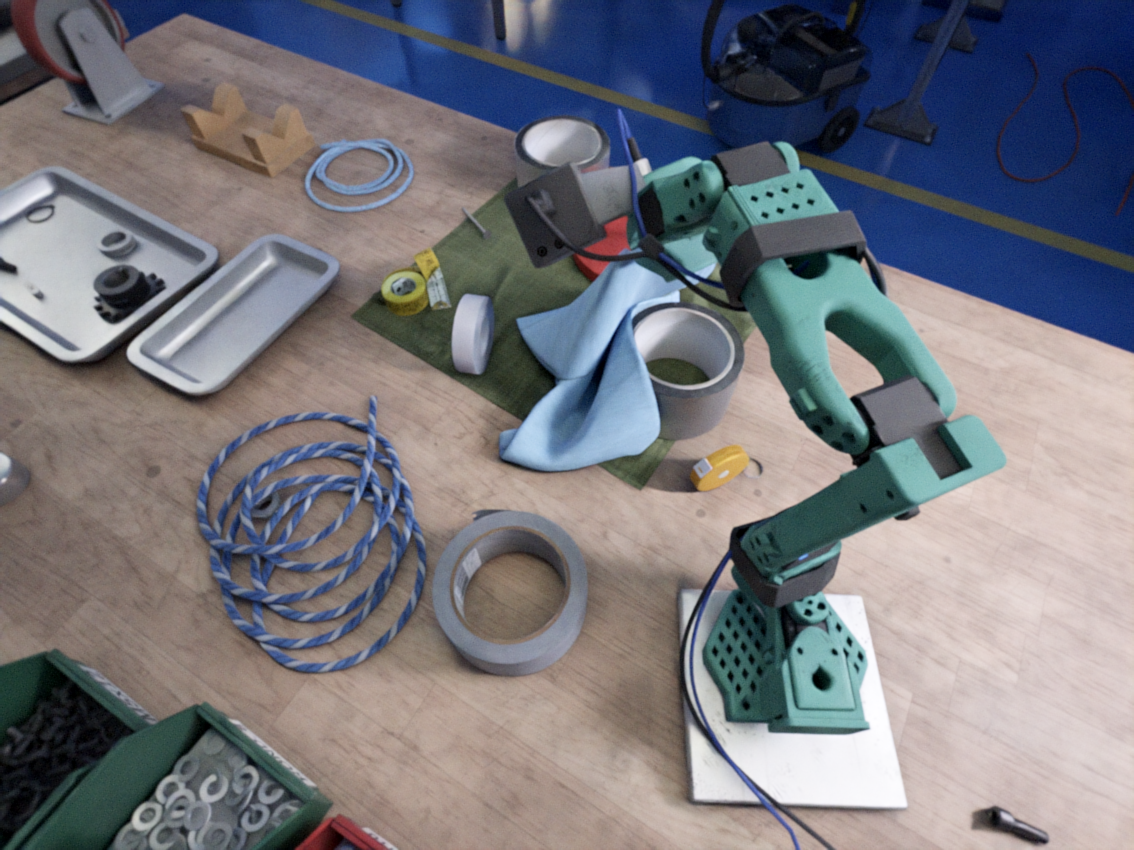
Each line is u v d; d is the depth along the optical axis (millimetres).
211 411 561
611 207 333
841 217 271
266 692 432
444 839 386
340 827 357
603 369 583
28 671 402
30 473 526
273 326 585
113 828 372
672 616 463
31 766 395
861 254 277
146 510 507
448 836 387
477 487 521
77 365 589
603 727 421
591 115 2407
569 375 527
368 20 2814
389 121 814
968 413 565
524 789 401
